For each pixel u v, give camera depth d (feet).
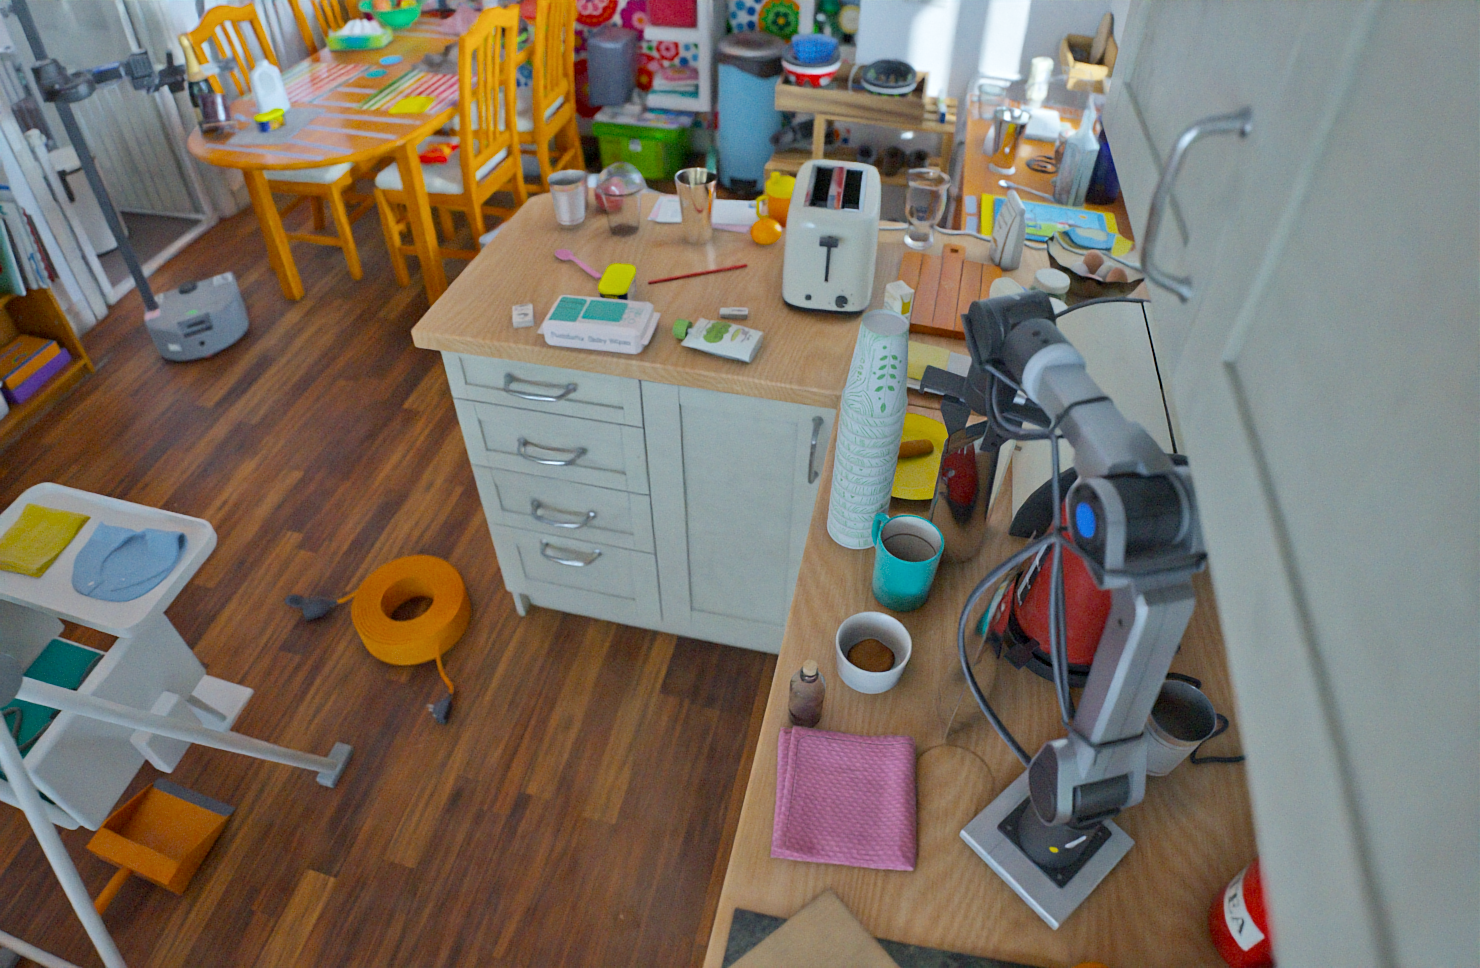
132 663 4.184
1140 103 2.769
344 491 8.063
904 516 3.527
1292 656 1.218
